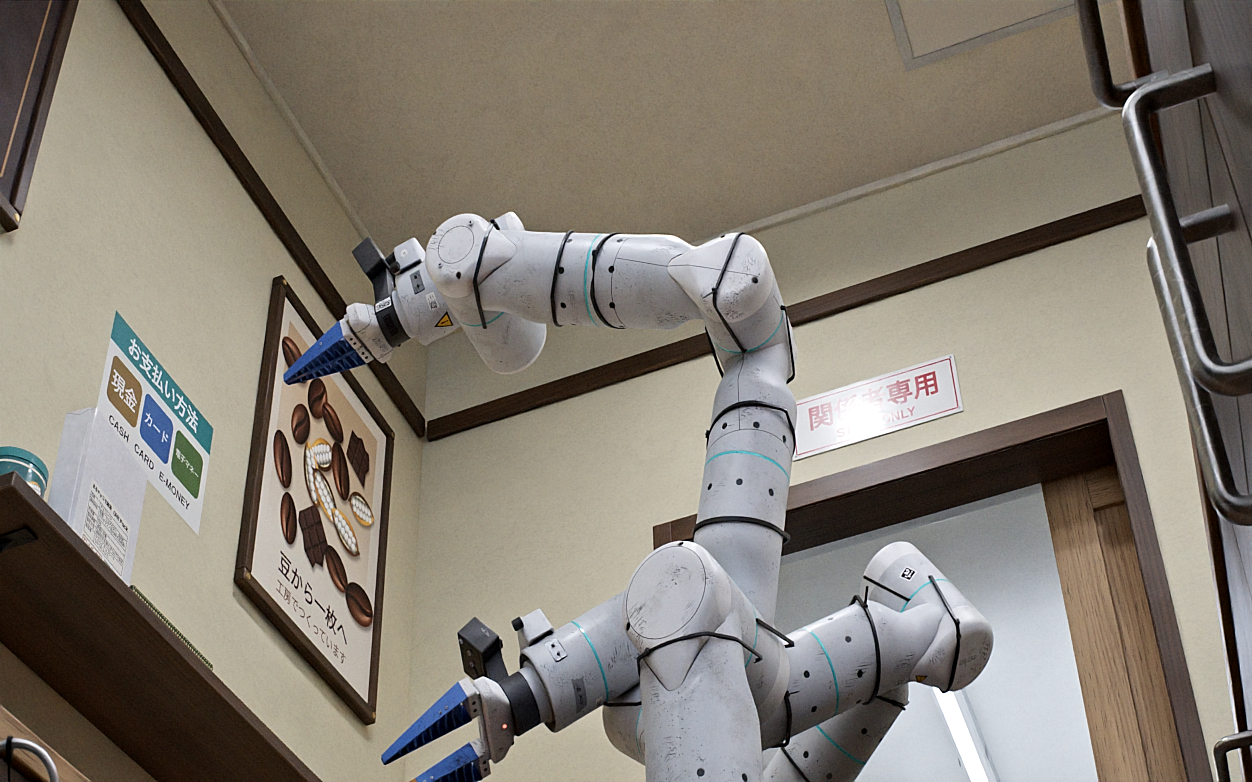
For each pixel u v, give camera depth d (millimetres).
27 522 1998
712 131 3512
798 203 3667
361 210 3638
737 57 3374
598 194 3629
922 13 3305
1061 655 4647
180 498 2710
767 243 3668
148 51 2930
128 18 2885
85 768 2303
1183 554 2886
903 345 3372
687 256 1997
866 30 3334
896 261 3498
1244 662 1295
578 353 3710
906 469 3199
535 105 3446
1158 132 970
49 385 2427
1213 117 667
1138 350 3147
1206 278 875
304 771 2466
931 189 3568
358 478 3350
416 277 2286
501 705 1936
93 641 2187
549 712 1970
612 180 3601
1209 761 2670
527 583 3417
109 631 2171
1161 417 3050
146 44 2926
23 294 2413
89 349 2550
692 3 3274
